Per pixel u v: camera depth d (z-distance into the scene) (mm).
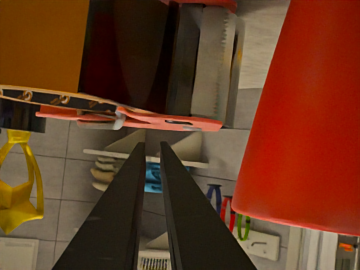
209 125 369
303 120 274
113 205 156
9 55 356
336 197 261
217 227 152
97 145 3796
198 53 366
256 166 289
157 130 3577
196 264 144
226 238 149
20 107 1100
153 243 3111
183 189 160
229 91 384
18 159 3604
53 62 352
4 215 1126
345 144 263
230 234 150
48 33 352
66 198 3726
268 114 291
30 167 1140
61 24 353
